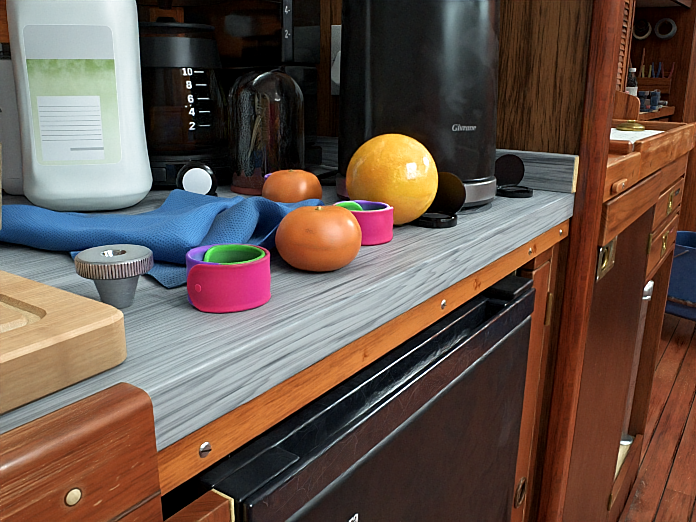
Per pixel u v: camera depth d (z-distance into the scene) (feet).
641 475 5.530
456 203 1.743
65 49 1.643
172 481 0.846
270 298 1.112
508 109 2.359
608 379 3.373
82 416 0.673
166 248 1.252
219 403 0.884
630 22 7.768
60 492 0.645
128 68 1.723
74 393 0.764
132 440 0.714
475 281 1.633
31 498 0.618
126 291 1.041
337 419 1.373
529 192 2.126
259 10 2.428
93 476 0.677
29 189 1.737
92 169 1.733
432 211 1.756
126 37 1.703
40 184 1.717
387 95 1.774
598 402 3.237
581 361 2.480
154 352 0.884
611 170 2.431
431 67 1.738
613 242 2.839
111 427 0.687
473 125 1.816
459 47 1.742
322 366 1.104
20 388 0.716
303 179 1.752
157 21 2.244
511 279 2.117
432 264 1.381
